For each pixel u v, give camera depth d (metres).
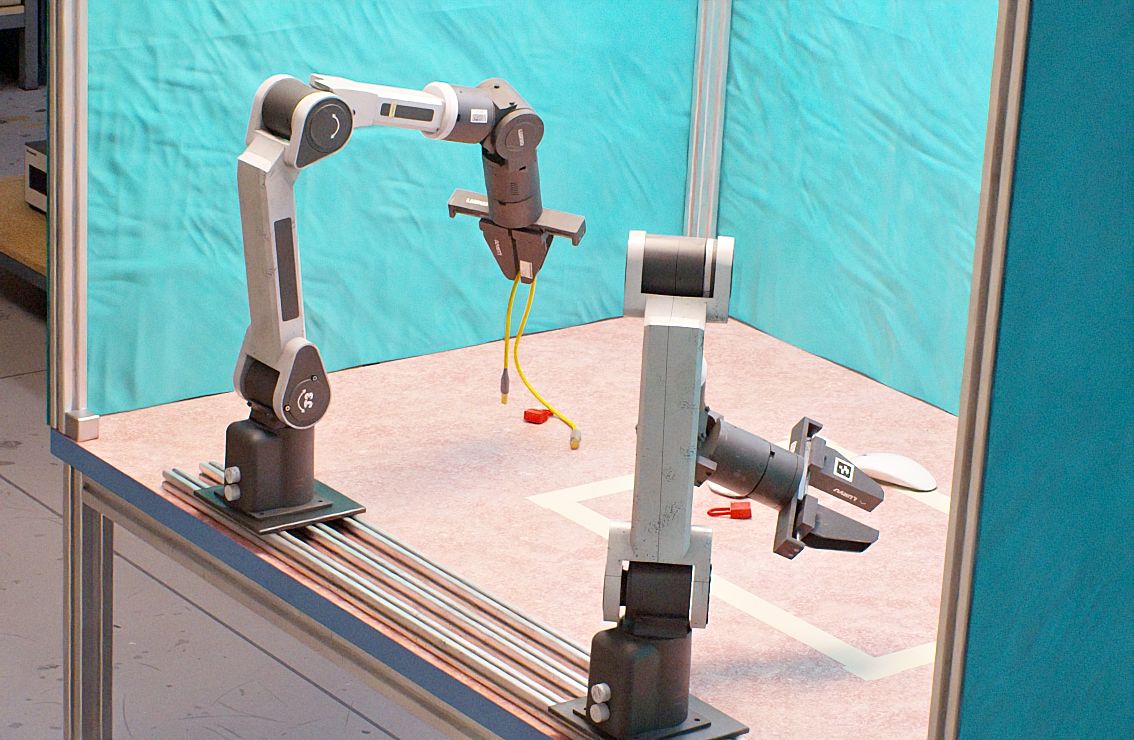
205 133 3.649
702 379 3.000
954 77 3.735
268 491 3.345
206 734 4.756
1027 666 2.536
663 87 4.033
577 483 3.553
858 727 3.007
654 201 4.080
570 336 4.021
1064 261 2.421
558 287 4.029
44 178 6.585
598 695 2.894
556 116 3.947
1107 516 2.544
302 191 3.751
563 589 3.275
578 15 3.919
